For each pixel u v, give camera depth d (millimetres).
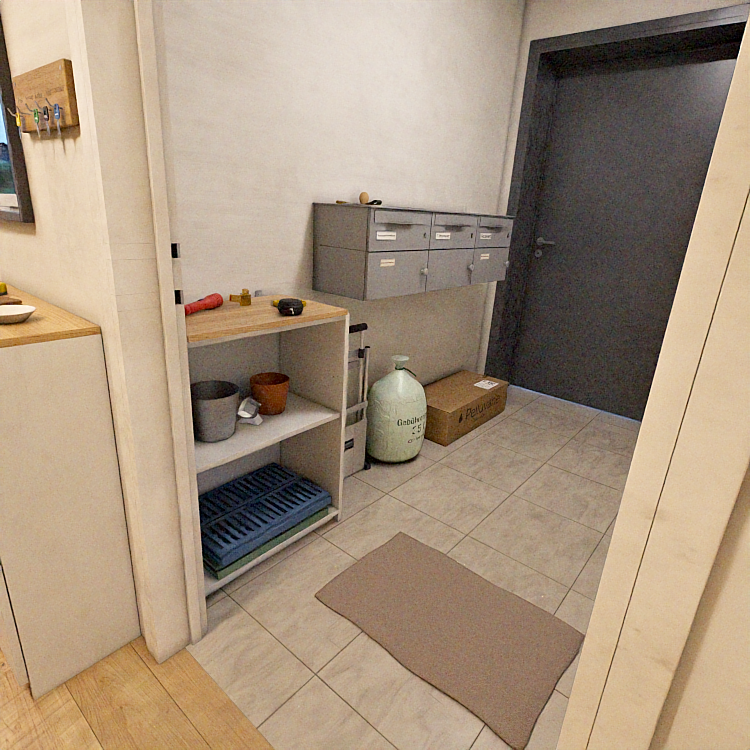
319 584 1575
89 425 1098
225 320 1359
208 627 1391
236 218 1641
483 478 2276
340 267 1863
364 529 1860
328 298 2080
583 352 3176
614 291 2975
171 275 1016
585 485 2272
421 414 2289
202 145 1487
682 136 2594
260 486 1843
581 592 1611
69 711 1143
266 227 1744
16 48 1037
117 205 913
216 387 1563
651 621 400
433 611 1488
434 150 2390
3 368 943
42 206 1139
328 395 1770
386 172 2161
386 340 2483
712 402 338
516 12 2642
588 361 3167
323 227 1876
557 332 3259
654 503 378
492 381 3016
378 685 1252
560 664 1331
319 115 1799
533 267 3270
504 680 1278
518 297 3309
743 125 297
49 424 1032
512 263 3099
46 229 1155
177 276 1039
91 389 1081
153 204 955
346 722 1156
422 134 2288
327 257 1897
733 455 337
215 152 1525
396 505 2025
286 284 1882
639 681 418
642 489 382
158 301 1021
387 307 2419
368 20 1864
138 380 1031
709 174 313
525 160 2877
